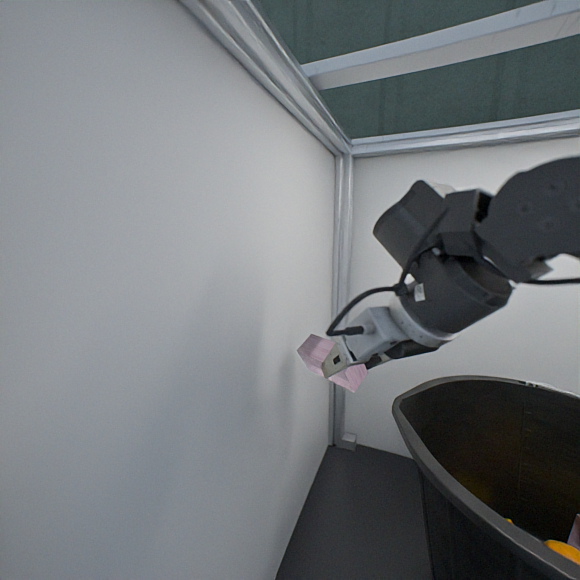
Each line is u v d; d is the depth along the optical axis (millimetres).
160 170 188
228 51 244
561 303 497
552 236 162
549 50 589
